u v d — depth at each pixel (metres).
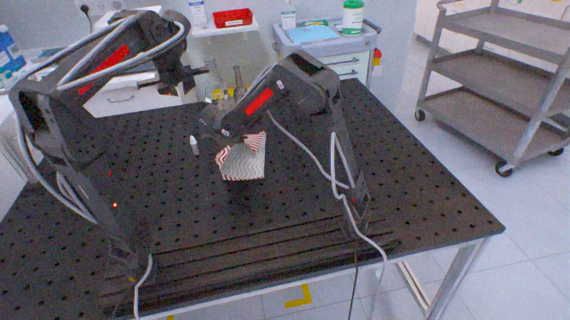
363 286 1.477
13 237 0.865
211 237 0.769
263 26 1.904
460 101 2.476
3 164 1.213
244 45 1.954
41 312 0.688
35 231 0.877
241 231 0.778
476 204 0.845
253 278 0.707
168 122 1.305
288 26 1.771
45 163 1.133
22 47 1.735
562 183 1.906
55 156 0.477
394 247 0.750
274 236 0.760
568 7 2.162
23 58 1.635
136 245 0.627
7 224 0.906
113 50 0.506
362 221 0.708
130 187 0.997
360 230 0.729
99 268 0.767
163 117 1.341
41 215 0.925
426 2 3.650
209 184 0.982
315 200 0.897
